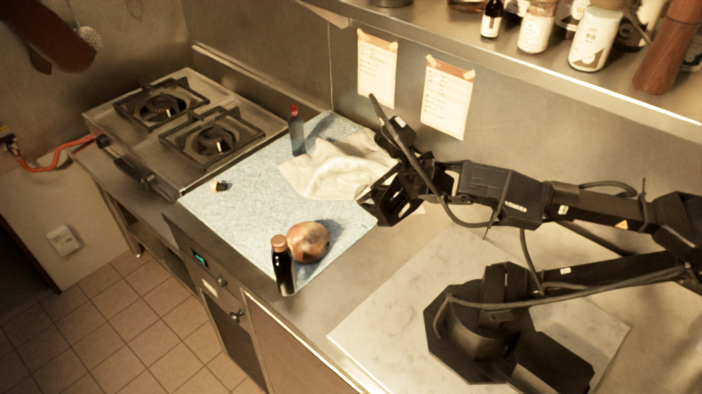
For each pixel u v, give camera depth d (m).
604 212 0.572
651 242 0.951
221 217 1.089
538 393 0.753
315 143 1.294
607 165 0.926
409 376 0.792
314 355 0.892
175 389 1.610
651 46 0.604
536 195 0.583
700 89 0.637
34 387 1.616
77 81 1.567
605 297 0.924
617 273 0.652
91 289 1.917
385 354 0.822
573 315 0.875
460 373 0.786
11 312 1.839
